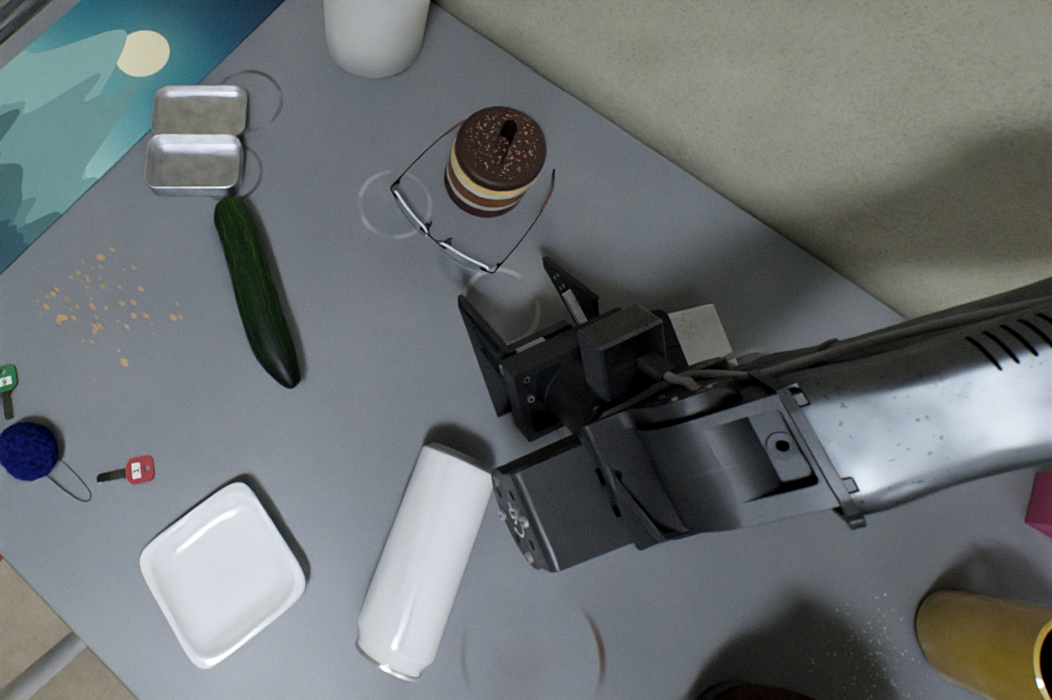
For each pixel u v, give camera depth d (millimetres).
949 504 528
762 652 493
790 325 575
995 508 527
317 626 497
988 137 413
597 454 327
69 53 657
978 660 445
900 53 410
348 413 548
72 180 612
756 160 558
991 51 375
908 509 527
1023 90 379
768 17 450
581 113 642
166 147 624
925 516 525
